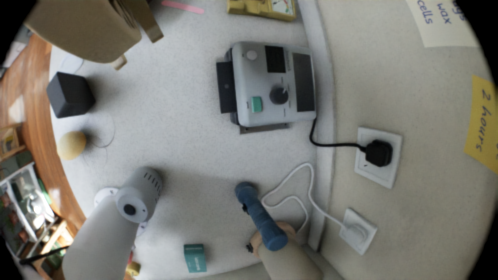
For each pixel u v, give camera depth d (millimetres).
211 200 297
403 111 139
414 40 82
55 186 734
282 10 215
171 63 215
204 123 257
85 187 208
